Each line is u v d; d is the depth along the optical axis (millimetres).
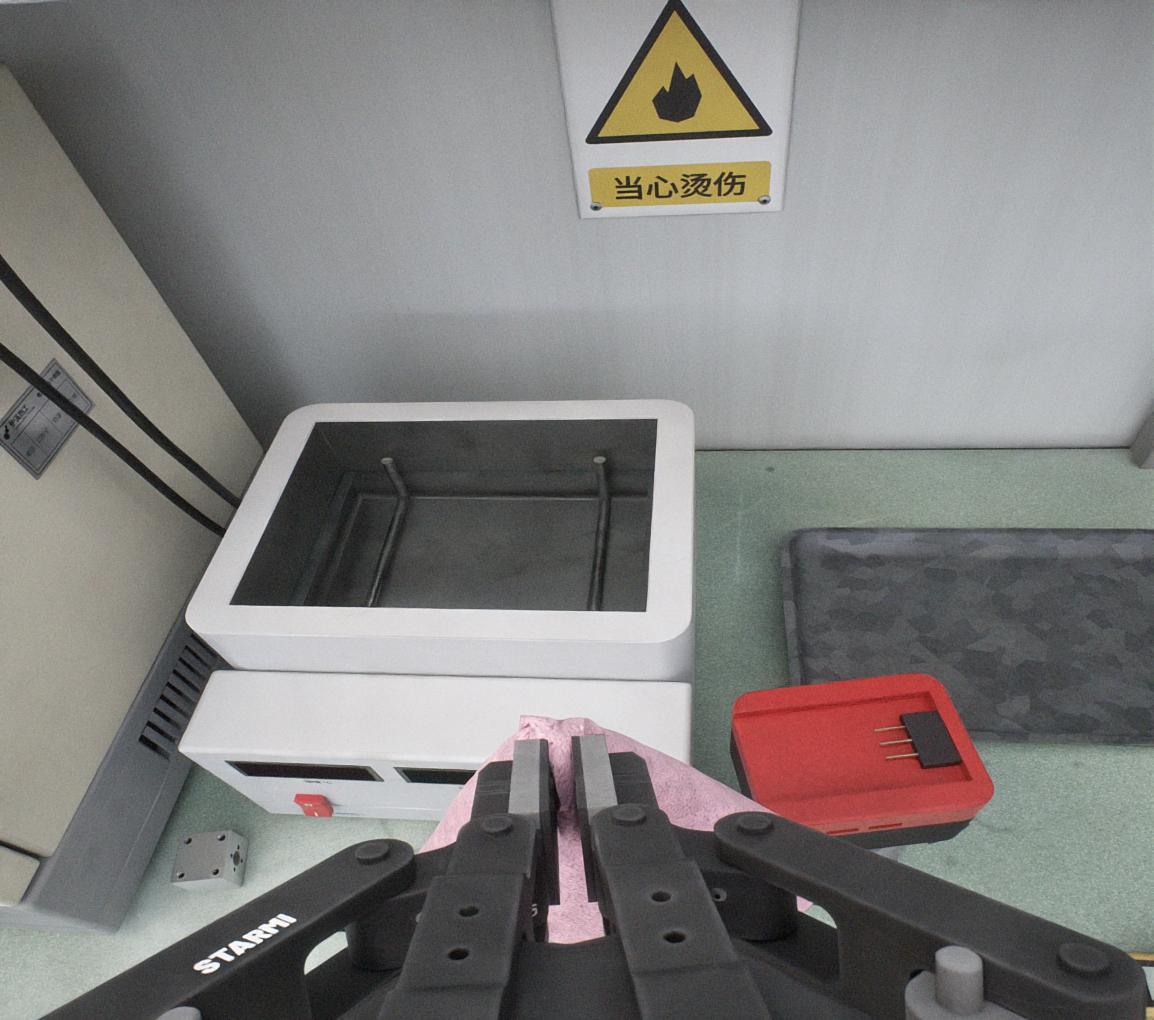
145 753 563
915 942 115
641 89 539
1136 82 519
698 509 770
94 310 515
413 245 657
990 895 525
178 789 598
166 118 583
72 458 497
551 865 157
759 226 622
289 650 492
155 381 572
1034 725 596
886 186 588
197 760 496
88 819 511
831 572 703
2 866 451
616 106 549
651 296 683
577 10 502
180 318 739
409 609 480
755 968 109
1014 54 510
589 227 633
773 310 686
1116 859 534
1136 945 500
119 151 607
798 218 614
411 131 579
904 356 718
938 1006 108
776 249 637
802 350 720
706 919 112
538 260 661
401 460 636
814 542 715
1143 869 528
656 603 469
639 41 514
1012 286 651
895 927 117
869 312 681
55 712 485
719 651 664
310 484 597
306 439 592
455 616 474
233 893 564
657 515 515
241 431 679
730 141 564
